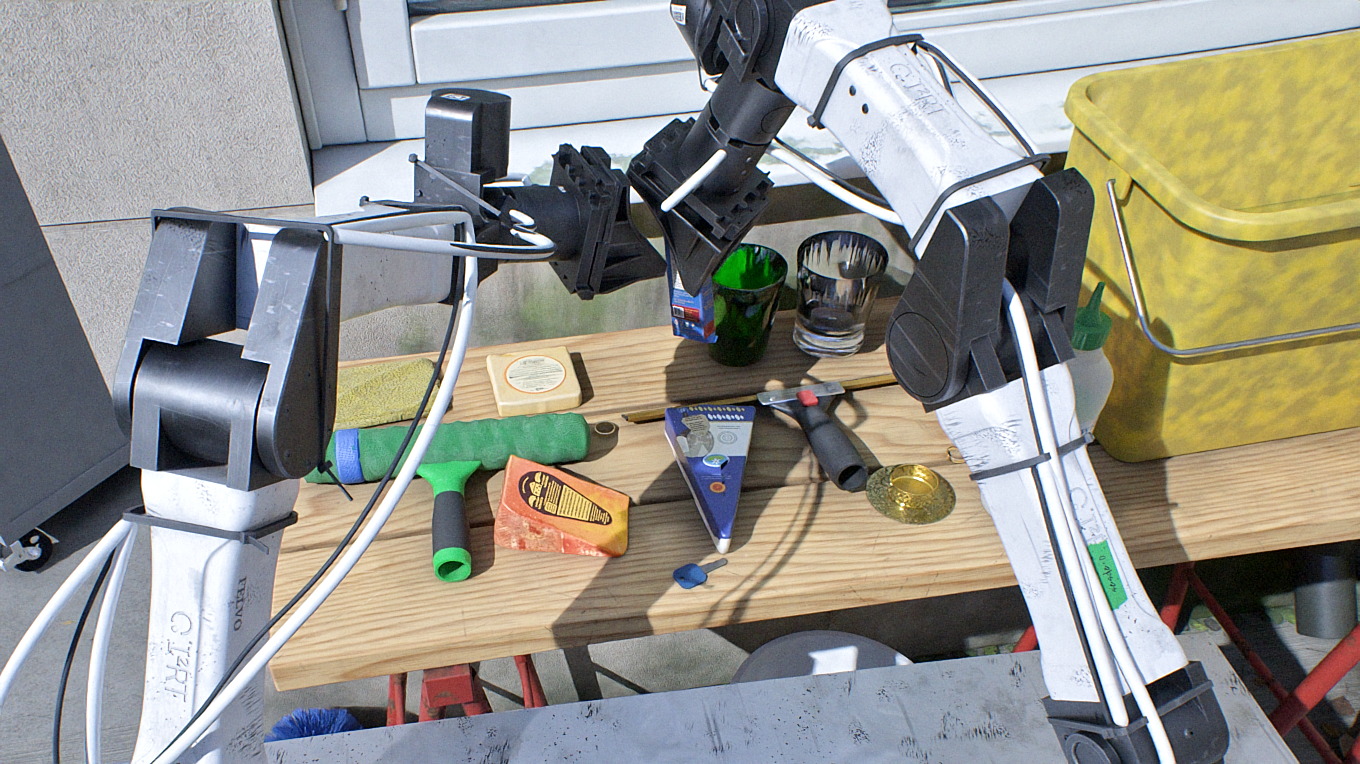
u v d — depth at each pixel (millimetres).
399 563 1006
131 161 1063
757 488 1077
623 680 1758
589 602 971
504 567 1001
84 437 1981
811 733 847
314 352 582
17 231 1734
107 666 1858
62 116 1026
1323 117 1116
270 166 1087
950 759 831
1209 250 909
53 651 1882
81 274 1133
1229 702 865
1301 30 1252
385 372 1175
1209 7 1213
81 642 1894
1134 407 1037
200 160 1072
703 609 973
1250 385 1027
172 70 1014
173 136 1053
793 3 726
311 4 1052
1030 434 685
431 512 1051
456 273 775
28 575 2000
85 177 1067
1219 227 882
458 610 967
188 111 1040
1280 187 1157
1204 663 890
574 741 845
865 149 718
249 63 1020
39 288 1800
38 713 1797
